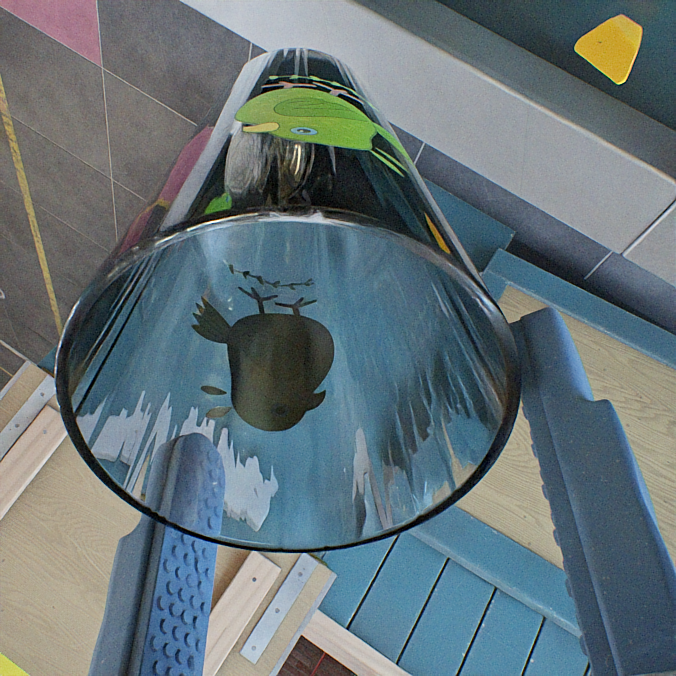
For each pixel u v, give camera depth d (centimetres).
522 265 154.2
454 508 122.9
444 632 119.7
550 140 37.9
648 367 143.4
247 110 16.1
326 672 558.1
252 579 114.6
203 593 15.8
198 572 15.9
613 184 37.7
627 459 10.8
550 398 12.1
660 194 36.6
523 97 37.0
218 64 180.2
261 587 114.4
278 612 114.6
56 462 121.1
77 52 209.0
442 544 119.3
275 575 115.1
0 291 415.0
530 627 122.5
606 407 11.5
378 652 114.8
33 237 328.7
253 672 112.1
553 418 11.8
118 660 13.7
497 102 38.0
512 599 124.4
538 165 39.4
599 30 31.1
